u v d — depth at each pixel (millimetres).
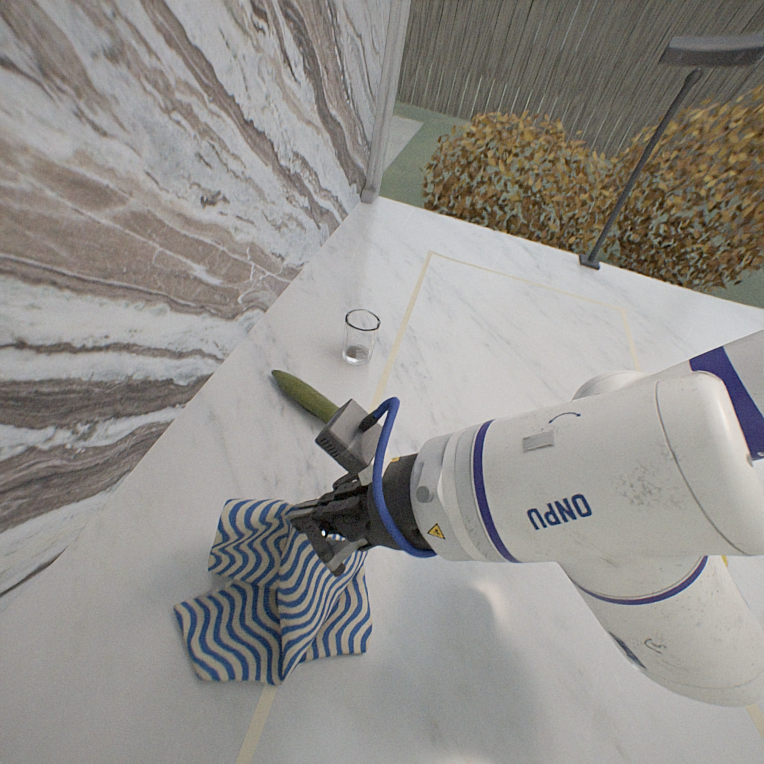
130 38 417
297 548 458
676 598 275
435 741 462
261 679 459
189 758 424
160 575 526
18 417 409
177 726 435
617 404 254
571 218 2714
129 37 416
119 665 460
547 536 263
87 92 387
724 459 209
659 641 301
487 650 534
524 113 2368
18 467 427
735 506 209
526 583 605
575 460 250
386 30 1126
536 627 565
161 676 458
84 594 498
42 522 478
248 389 760
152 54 440
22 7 349
